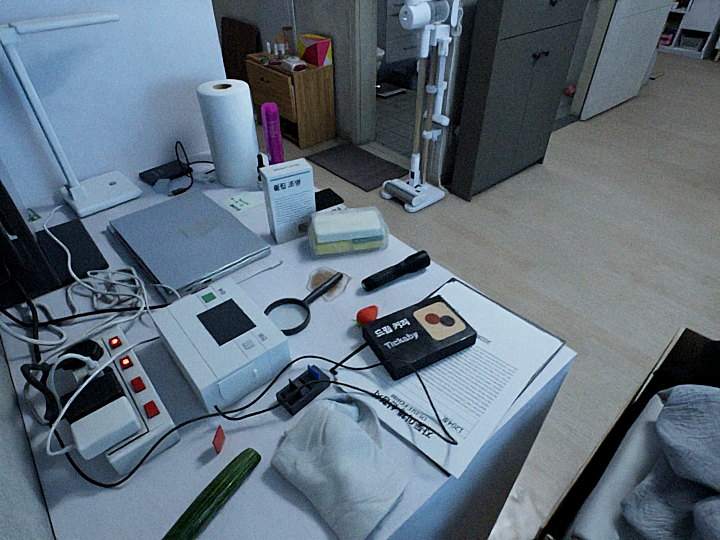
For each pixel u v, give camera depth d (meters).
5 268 0.793
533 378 0.645
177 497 0.521
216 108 0.974
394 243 0.913
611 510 0.639
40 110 0.897
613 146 3.051
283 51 2.950
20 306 0.775
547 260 2.071
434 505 0.556
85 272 0.826
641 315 1.787
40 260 0.614
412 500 0.516
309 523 0.498
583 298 1.868
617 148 3.026
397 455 0.559
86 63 0.991
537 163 2.857
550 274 1.992
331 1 2.683
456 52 2.176
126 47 1.025
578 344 1.671
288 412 0.608
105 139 1.091
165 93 1.129
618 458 0.714
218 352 0.608
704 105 3.666
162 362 0.677
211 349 0.612
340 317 0.749
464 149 2.352
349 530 0.471
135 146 1.144
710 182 2.644
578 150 3.005
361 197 2.537
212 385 0.572
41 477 0.540
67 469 0.548
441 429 0.579
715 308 1.815
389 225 2.310
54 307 0.773
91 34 0.971
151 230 0.916
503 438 0.634
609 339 1.690
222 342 0.621
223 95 0.960
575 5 2.216
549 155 2.948
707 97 3.819
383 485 0.497
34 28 0.819
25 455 0.540
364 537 0.463
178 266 0.822
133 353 0.639
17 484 0.468
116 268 0.844
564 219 2.342
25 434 0.583
